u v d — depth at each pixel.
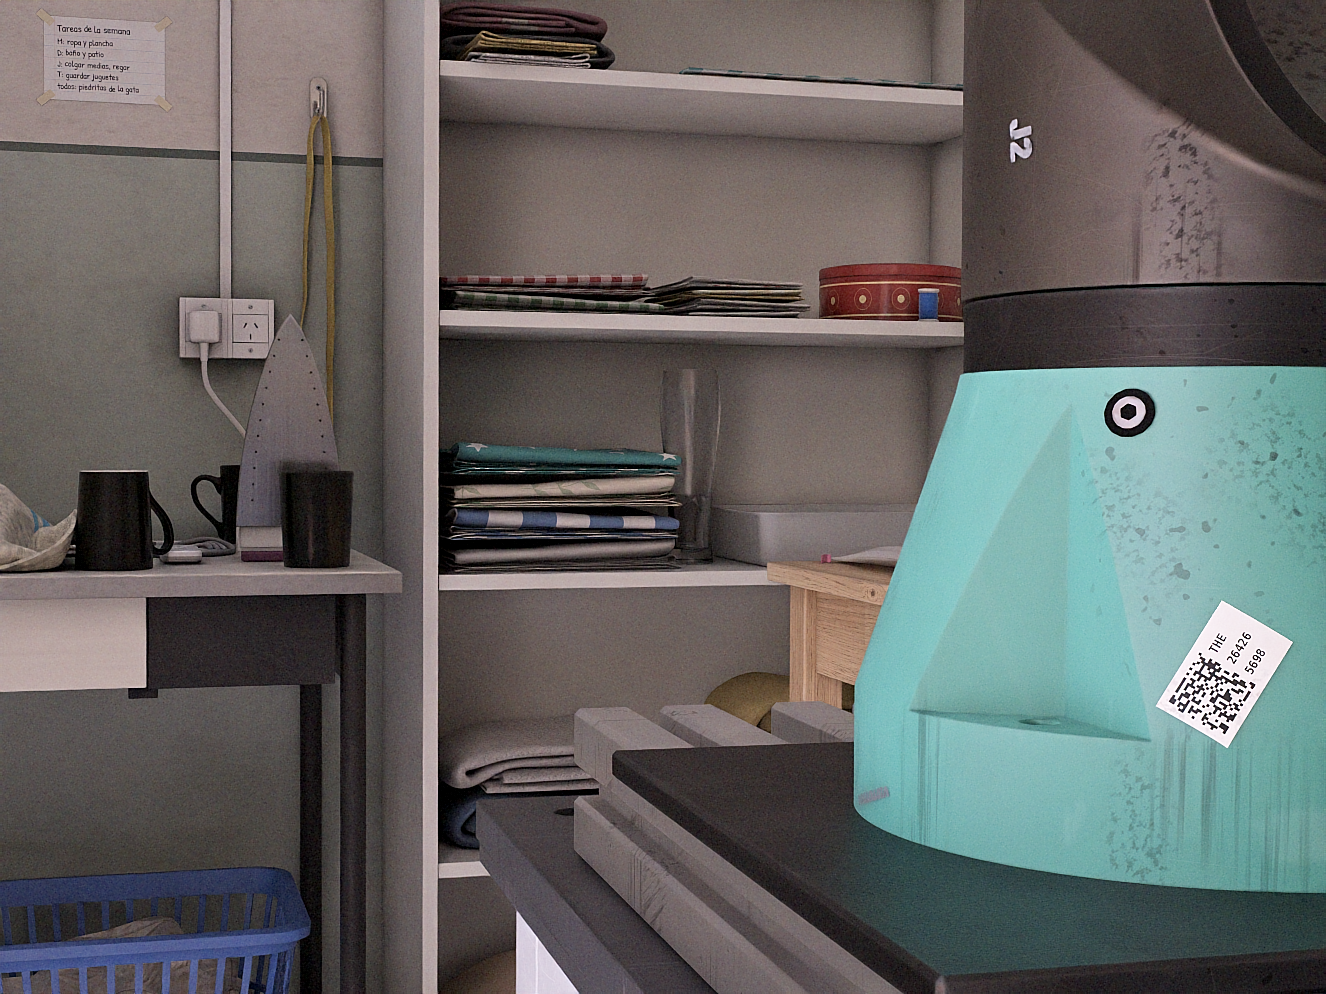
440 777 2.383
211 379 2.506
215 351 2.469
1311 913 0.277
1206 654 0.294
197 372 2.500
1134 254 0.312
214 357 2.469
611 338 2.521
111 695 2.483
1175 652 0.296
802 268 2.709
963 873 0.301
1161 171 0.309
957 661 0.323
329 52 2.535
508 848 0.548
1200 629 0.296
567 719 2.544
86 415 2.464
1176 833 0.293
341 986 2.069
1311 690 0.291
